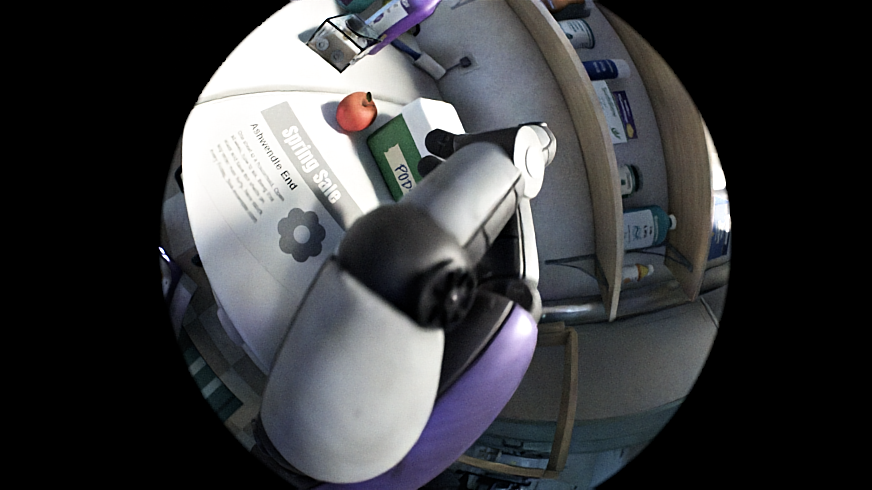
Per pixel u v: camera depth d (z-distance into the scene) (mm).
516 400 545
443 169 57
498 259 77
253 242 130
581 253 648
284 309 150
